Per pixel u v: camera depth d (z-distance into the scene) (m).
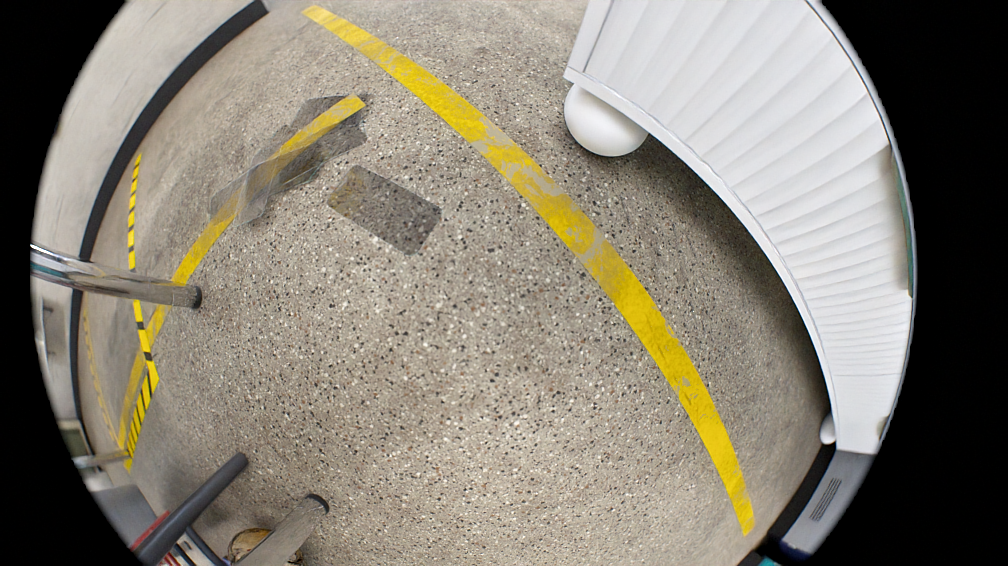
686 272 0.323
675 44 0.121
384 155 0.348
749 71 0.087
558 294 0.317
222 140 0.366
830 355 0.145
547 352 0.306
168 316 0.304
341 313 0.312
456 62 0.382
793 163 0.106
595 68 0.199
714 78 0.120
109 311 0.295
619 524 0.257
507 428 0.291
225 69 0.422
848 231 0.070
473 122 0.356
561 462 0.282
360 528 0.258
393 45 0.395
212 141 0.368
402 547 0.253
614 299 0.316
